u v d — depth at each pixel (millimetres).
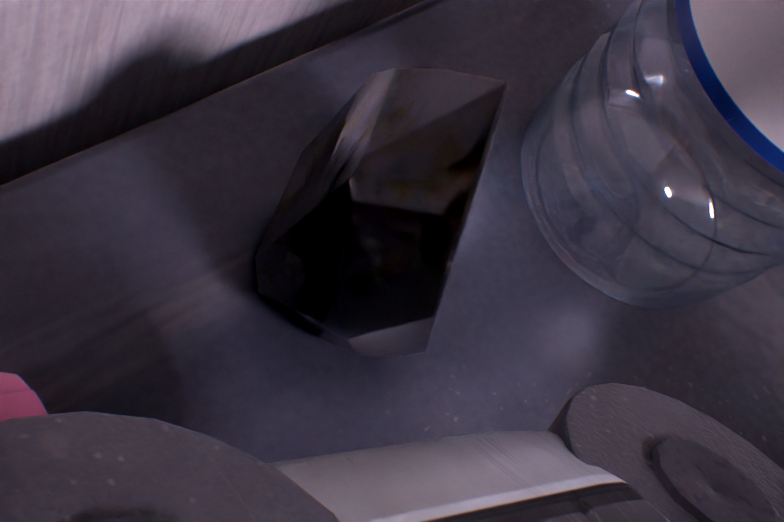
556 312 228
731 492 68
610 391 73
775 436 238
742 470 72
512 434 64
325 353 204
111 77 225
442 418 208
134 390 187
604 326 232
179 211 204
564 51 260
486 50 250
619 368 229
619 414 70
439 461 57
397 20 244
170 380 190
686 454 69
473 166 153
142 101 247
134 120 254
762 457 75
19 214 192
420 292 166
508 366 218
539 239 234
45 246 191
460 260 224
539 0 263
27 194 194
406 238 160
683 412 75
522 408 216
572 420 67
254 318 201
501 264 228
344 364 204
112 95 234
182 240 201
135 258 197
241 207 209
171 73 243
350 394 202
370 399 204
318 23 273
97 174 200
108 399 185
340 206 163
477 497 55
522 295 227
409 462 56
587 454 64
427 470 56
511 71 250
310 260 175
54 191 196
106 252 195
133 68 228
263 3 240
